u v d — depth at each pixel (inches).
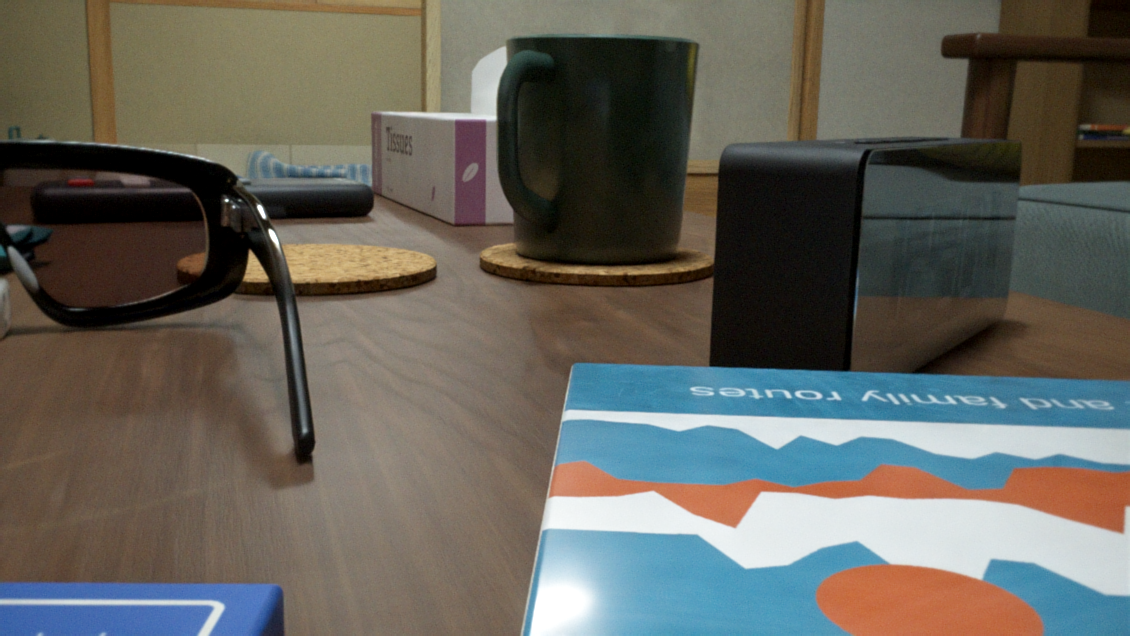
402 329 13.27
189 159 12.95
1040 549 5.18
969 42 48.36
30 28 174.93
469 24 89.20
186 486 7.79
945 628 4.37
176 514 7.27
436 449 8.74
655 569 4.86
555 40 16.55
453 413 9.75
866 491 5.91
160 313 12.98
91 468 8.12
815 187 9.73
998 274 13.97
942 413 7.48
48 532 6.92
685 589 4.67
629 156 16.84
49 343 12.12
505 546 6.86
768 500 5.75
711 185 98.49
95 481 7.85
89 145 12.67
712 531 5.31
